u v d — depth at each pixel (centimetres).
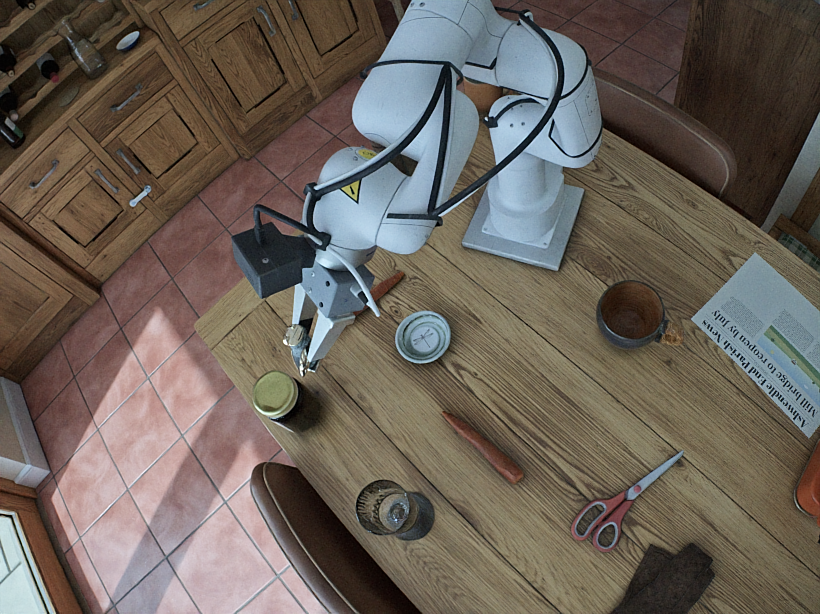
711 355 80.8
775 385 75.9
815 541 63.8
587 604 68.8
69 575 162.8
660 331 76.2
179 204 229.0
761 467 71.1
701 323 83.5
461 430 82.7
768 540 66.0
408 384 90.0
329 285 54.6
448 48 48.1
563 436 80.8
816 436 70.5
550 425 82.0
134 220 216.3
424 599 74.0
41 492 181.6
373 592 77.1
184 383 189.4
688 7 226.7
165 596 154.3
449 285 96.7
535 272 94.3
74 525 172.5
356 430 88.3
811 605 60.0
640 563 69.4
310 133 233.6
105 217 205.2
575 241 95.3
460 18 47.6
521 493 78.3
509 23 53.8
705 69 133.2
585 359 85.4
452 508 79.5
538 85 53.6
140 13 167.7
